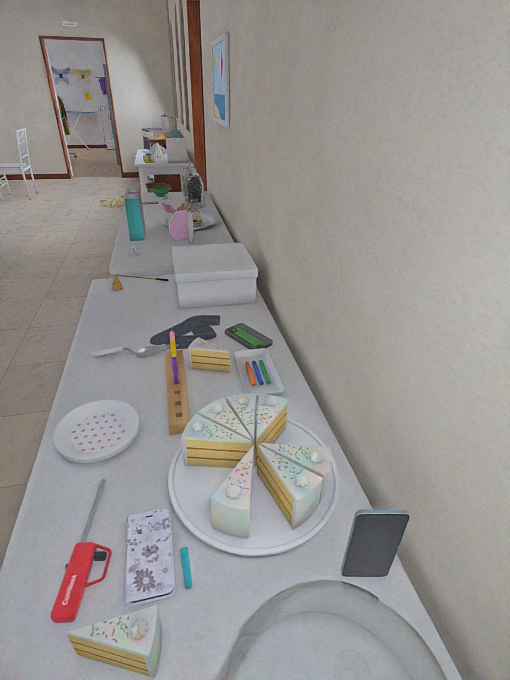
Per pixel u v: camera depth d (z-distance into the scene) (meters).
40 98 6.469
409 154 0.577
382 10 0.610
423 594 0.650
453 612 0.577
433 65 0.511
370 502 0.812
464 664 0.563
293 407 0.980
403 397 0.654
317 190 0.933
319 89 0.868
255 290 1.434
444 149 0.506
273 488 0.620
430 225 0.546
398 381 0.664
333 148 0.826
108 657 0.521
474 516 0.515
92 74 9.951
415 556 0.663
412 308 0.606
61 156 6.955
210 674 0.530
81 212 5.247
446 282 0.525
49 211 5.261
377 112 0.650
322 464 0.604
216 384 1.051
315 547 0.680
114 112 6.775
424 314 0.578
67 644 0.555
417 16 0.532
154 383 1.050
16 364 2.360
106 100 10.292
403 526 0.567
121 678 0.525
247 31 1.443
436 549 0.603
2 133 6.609
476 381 0.489
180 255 1.486
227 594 0.614
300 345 1.174
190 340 1.217
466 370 0.504
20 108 6.484
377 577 0.640
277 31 1.110
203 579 0.632
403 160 0.593
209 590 0.619
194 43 3.467
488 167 0.441
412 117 0.563
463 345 0.505
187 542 0.683
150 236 2.094
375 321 0.721
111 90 6.609
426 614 0.595
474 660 0.542
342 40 0.744
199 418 0.684
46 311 2.922
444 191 0.513
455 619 0.574
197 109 3.733
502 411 0.454
